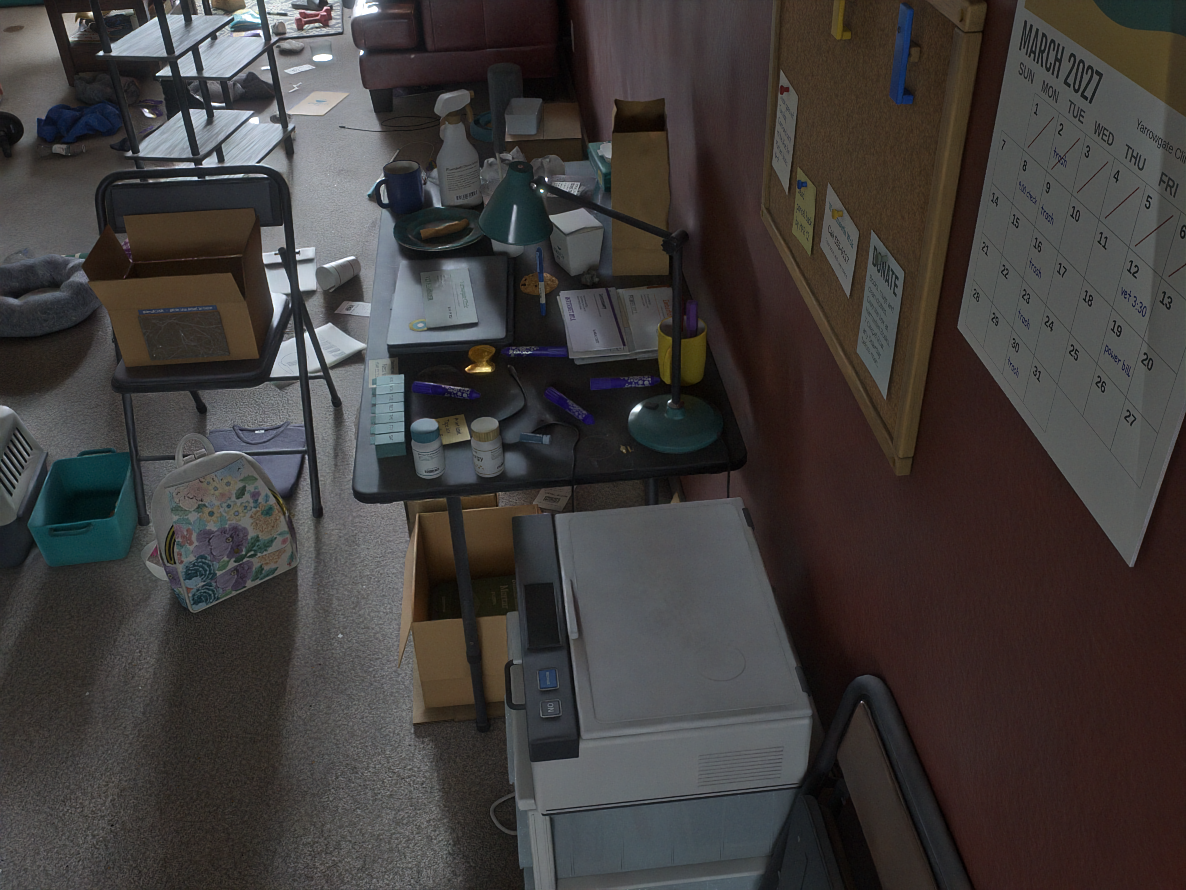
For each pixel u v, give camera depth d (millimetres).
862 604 1334
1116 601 753
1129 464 710
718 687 1344
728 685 1346
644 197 2164
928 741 1147
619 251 2230
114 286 2417
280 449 3060
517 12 4905
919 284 1013
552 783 1336
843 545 1393
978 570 980
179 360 2583
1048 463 833
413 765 2216
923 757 1166
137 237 2651
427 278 2219
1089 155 727
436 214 2473
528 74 5076
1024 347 840
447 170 2462
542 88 5151
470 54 5002
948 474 1030
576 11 4585
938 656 1097
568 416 1868
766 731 1321
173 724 2320
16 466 2722
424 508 2515
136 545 2777
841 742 1318
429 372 1990
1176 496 673
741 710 1315
